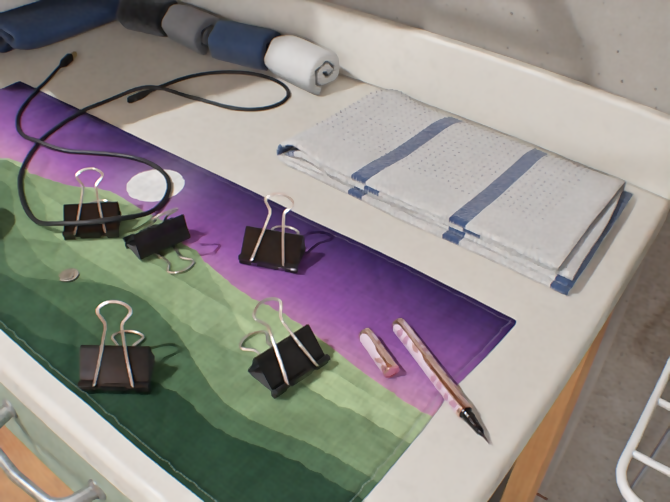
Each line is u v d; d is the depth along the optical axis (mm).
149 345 531
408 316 569
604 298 598
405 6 832
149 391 492
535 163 727
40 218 650
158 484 438
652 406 527
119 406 483
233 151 759
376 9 859
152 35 1019
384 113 793
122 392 493
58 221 619
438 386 501
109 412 479
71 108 828
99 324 545
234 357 526
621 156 734
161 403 488
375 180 683
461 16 793
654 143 702
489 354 541
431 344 545
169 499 430
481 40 793
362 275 606
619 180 719
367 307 575
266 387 497
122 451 455
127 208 668
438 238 653
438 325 562
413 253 634
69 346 525
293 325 555
